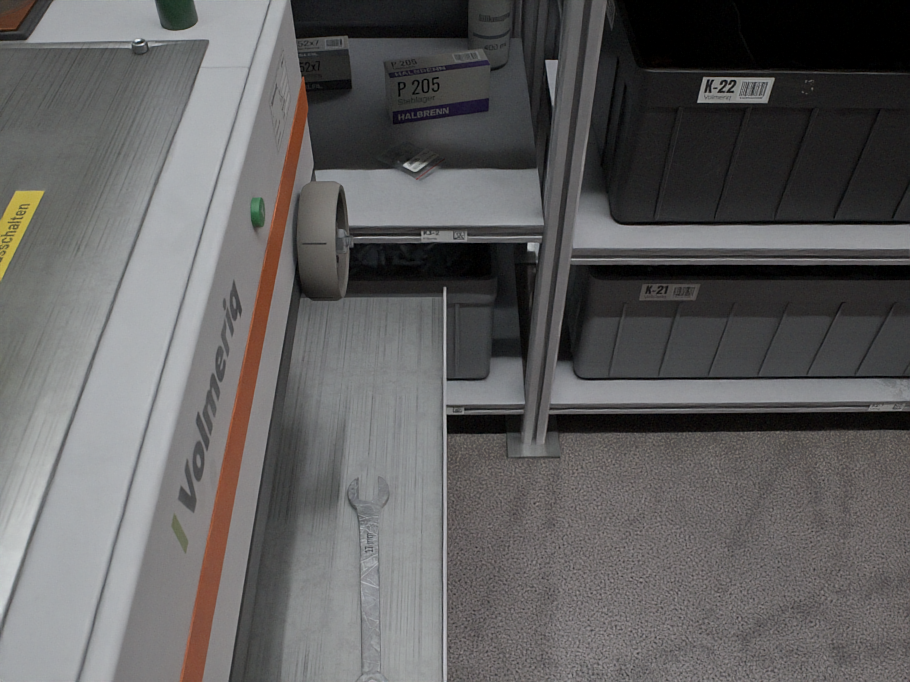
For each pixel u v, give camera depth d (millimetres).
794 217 1141
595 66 919
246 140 488
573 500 1395
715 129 1032
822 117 1021
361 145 1202
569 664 1214
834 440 1476
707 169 1078
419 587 694
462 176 1156
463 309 1272
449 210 1108
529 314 1672
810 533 1355
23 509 322
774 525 1365
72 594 303
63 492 331
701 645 1233
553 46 1606
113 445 346
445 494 734
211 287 412
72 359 372
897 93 992
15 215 436
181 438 364
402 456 779
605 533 1355
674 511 1382
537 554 1330
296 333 878
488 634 1244
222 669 425
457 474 1427
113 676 286
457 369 1373
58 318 388
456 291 1238
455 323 1290
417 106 1222
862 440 1476
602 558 1326
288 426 800
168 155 476
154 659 326
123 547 315
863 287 1239
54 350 376
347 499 749
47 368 369
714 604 1275
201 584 387
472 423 1497
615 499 1396
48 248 420
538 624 1254
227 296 442
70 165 465
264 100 531
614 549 1336
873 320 1300
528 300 1697
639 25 1352
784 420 1504
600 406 1390
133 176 458
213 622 410
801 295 1251
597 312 1280
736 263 1150
